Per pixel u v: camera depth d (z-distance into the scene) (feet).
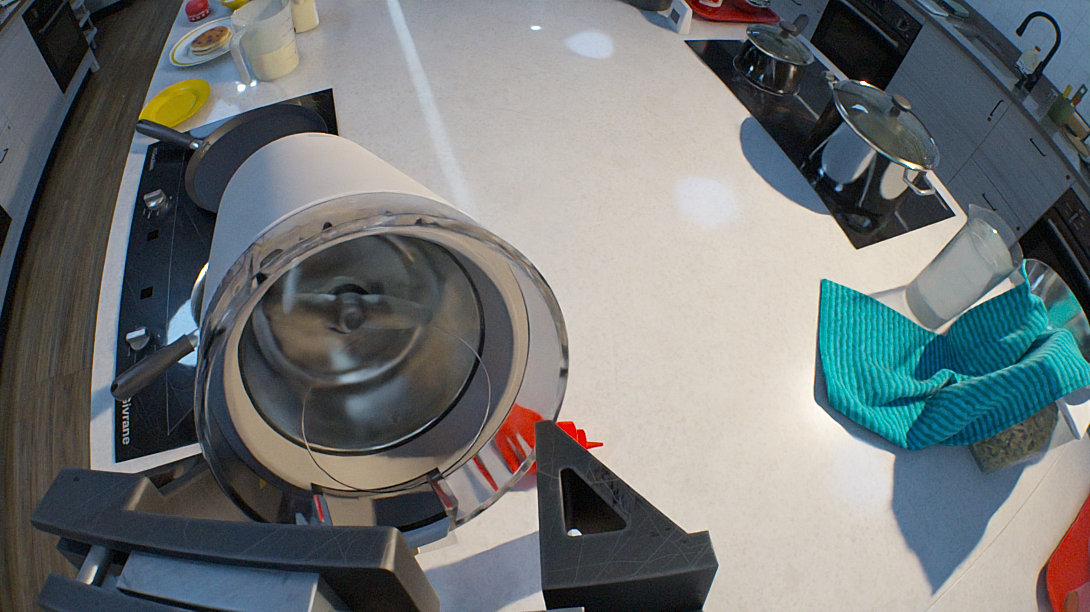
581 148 2.640
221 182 2.335
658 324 2.129
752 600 1.569
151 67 8.005
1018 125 4.779
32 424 4.310
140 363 1.548
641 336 2.094
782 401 1.984
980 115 5.383
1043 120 4.490
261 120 2.590
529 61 3.040
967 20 5.920
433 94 2.802
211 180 2.340
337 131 2.583
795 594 1.577
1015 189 5.161
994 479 1.812
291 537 0.214
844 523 1.720
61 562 3.596
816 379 2.047
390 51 3.031
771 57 2.918
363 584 0.210
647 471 1.809
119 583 0.189
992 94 5.039
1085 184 3.902
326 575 0.206
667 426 1.903
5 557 3.392
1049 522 1.670
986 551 1.623
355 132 2.602
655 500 1.754
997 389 1.581
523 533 1.668
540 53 3.100
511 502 1.721
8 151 4.980
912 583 1.575
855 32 7.281
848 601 1.554
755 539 1.688
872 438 1.914
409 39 3.117
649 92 2.969
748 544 1.678
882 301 2.302
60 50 6.871
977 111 5.411
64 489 0.234
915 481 1.813
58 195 6.171
